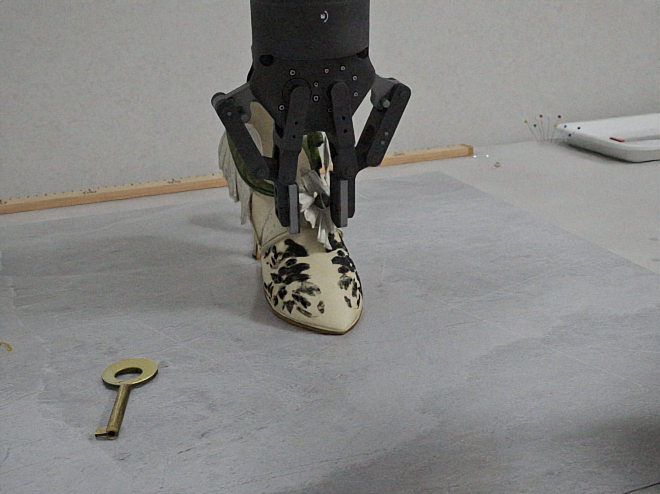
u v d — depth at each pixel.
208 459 0.378
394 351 0.481
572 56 1.076
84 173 0.909
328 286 0.517
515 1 1.021
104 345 0.507
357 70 0.481
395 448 0.380
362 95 0.489
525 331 0.499
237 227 0.745
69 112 0.882
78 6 0.850
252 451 0.383
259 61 0.462
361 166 0.515
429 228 0.716
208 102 0.930
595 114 1.119
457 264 0.622
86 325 0.539
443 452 0.375
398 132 1.025
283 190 0.506
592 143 0.984
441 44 1.006
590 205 0.766
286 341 0.501
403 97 0.495
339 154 0.501
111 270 0.645
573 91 1.094
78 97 0.880
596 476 0.352
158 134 0.923
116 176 0.922
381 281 0.594
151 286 0.606
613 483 0.346
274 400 0.430
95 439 0.400
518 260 0.625
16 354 0.500
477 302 0.547
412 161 0.980
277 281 0.528
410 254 0.650
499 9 1.017
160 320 0.542
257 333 0.515
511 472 0.358
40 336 0.525
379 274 0.609
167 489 0.357
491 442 0.382
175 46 0.897
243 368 0.468
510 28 1.031
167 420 0.415
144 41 0.884
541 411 0.407
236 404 0.428
